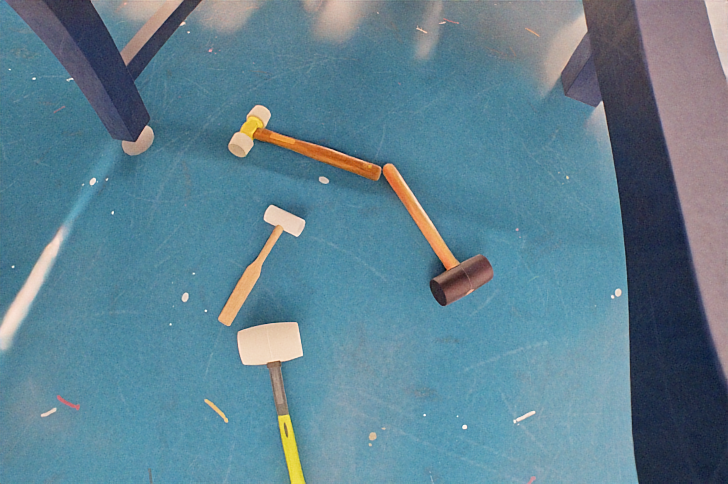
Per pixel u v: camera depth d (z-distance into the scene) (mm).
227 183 827
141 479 569
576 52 975
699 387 115
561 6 1272
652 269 147
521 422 651
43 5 499
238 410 640
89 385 628
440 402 665
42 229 756
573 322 738
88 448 582
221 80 963
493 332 723
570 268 789
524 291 762
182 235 771
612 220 853
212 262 751
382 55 1032
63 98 930
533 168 897
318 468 607
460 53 1066
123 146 847
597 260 802
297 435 629
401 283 756
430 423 649
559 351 711
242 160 854
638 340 146
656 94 170
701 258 129
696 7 203
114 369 647
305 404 653
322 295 738
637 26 197
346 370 683
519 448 630
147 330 685
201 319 703
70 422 597
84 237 755
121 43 1037
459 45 1084
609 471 613
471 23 1150
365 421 646
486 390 676
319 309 726
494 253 793
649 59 182
